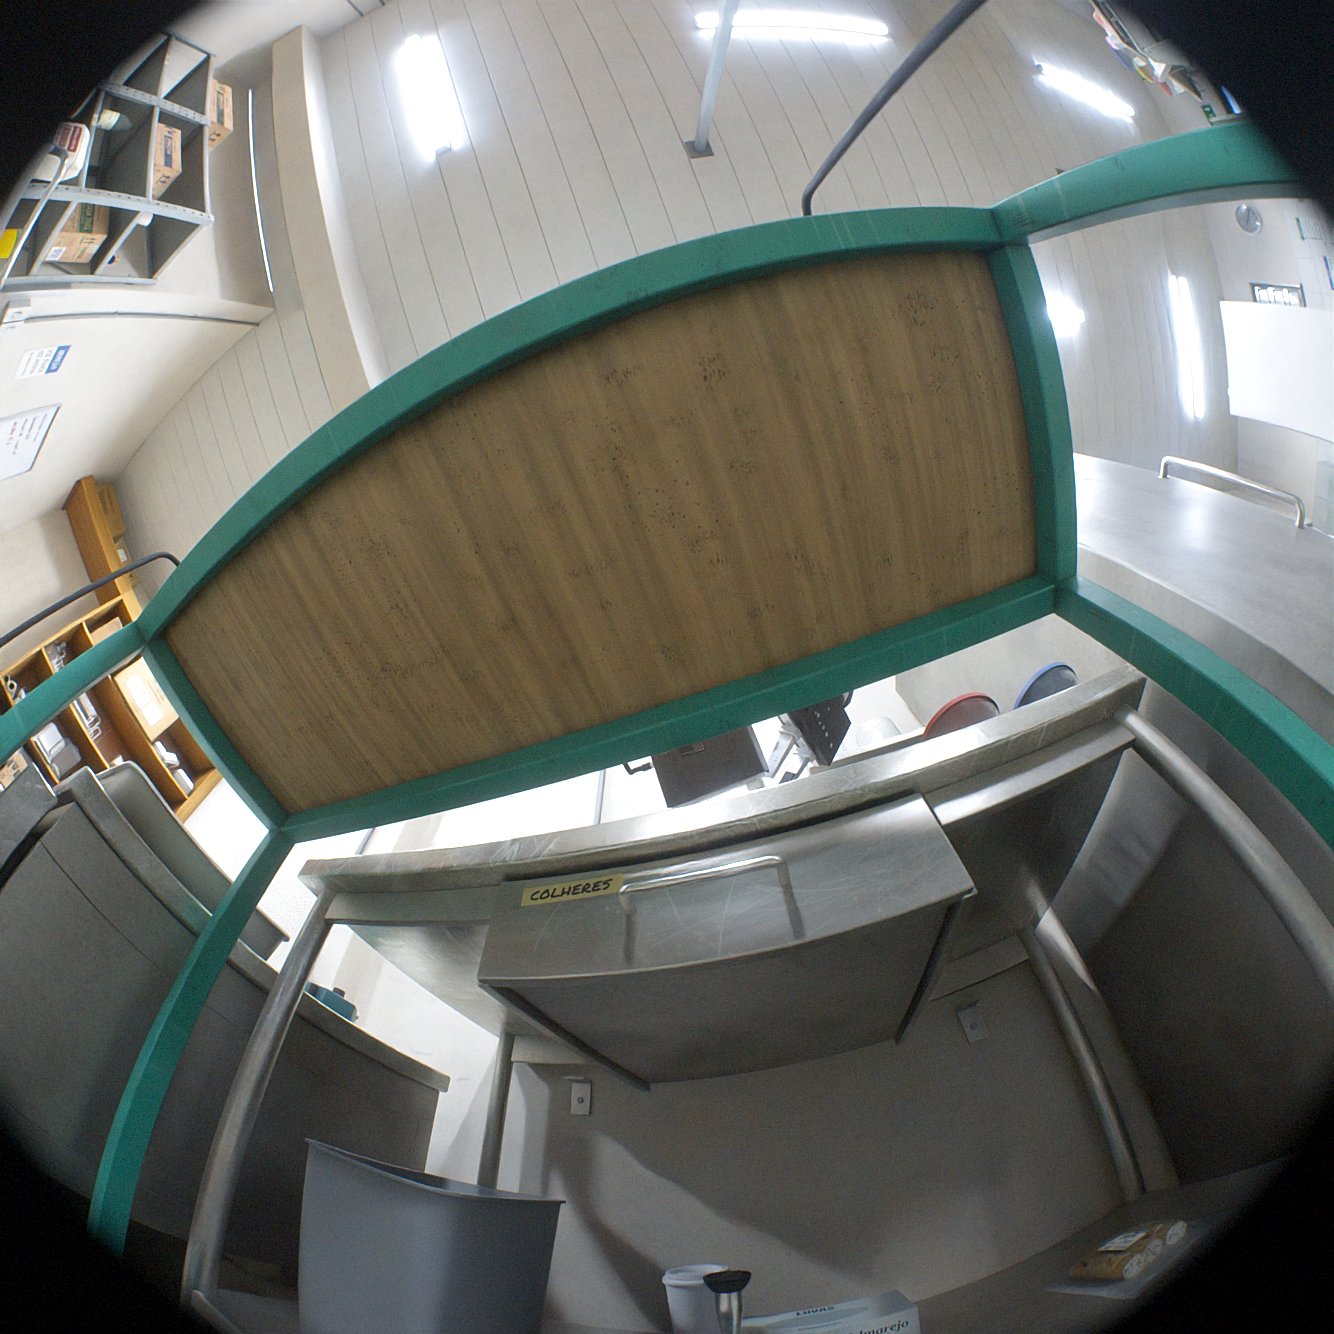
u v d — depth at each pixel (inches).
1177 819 13.01
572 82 42.58
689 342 10.65
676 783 22.74
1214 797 8.75
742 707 14.66
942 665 40.11
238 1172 5.36
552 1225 10.42
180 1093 6.90
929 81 35.23
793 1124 20.27
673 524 13.12
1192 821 11.91
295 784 18.11
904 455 12.03
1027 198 5.48
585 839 17.57
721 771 21.98
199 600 13.42
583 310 9.20
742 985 14.33
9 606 37.56
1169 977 11.31
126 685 69.94
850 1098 20.69
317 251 50.11
